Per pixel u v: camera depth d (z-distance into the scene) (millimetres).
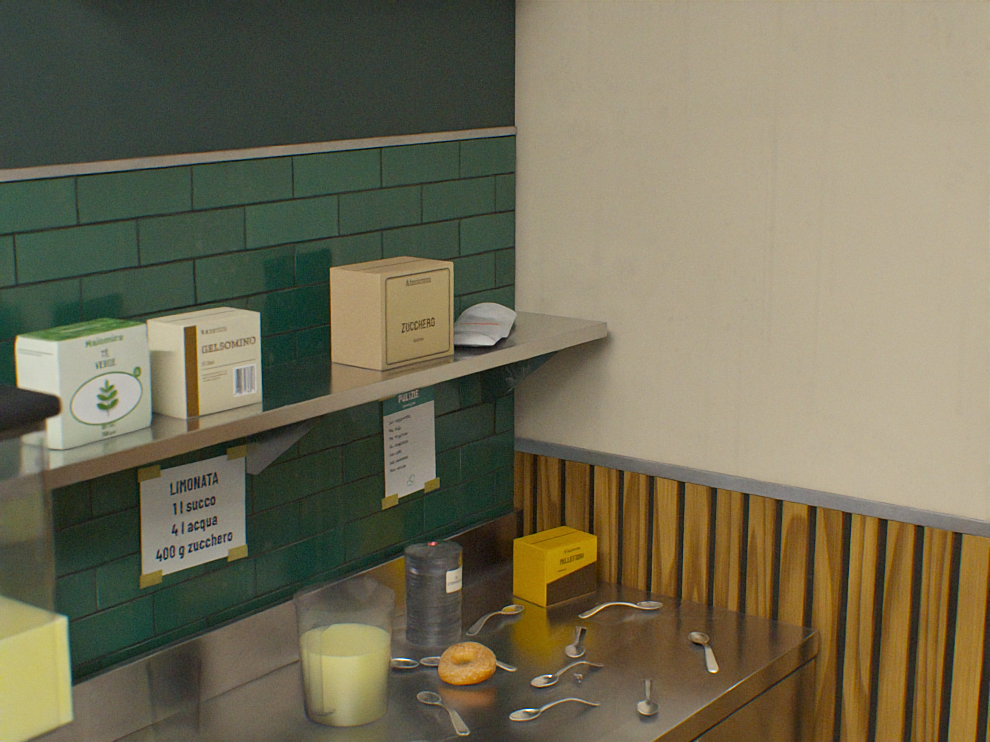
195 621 2360
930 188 2423
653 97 2675
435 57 2644
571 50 2753
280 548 2487
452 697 2371
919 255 2451
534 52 2797
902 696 2579
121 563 2229
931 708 2553
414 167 2630
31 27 2004
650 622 2671
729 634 2619
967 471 2461
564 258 2831
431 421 2743
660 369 2753
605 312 2799
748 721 2471
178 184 2228
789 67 2525
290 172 2401
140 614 2268
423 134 2635
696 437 2733
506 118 2819
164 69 2186
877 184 2472
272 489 2455
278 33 2350
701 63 2613
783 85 2536
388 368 2376
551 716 2307
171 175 2216
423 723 2282
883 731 2609
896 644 2571
